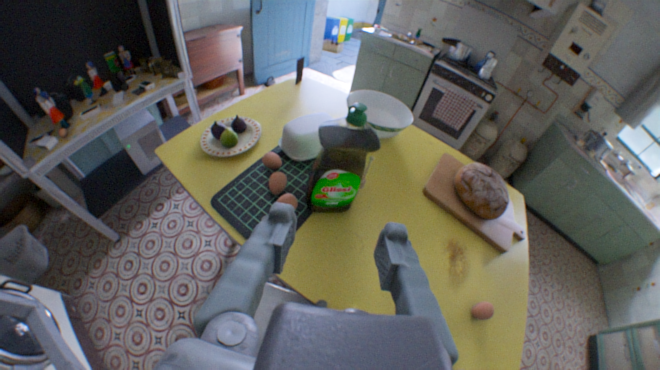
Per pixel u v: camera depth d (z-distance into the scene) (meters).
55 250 0.700
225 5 1.605
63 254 0.712
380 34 1.530
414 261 0.109
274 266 0.105
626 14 0.515
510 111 1.681
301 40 2.391
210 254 1.035
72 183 0.913
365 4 4.612
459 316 0.357
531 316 1.002
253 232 0.110
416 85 1.675
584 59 0.851
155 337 0.675
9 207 0.573
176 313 0.786
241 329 0.051
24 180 0.680
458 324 0.345
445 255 0.451
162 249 0.973
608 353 0.597
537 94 1.404
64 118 0.532
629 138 0.955
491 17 1.230
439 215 0.526
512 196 0.641
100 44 0.656
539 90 1.370
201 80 1.560
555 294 1.119
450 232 0.496
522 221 0.568
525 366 0.772
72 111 0.554
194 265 0.972
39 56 0.396
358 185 0.408
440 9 1.476
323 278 0.382
